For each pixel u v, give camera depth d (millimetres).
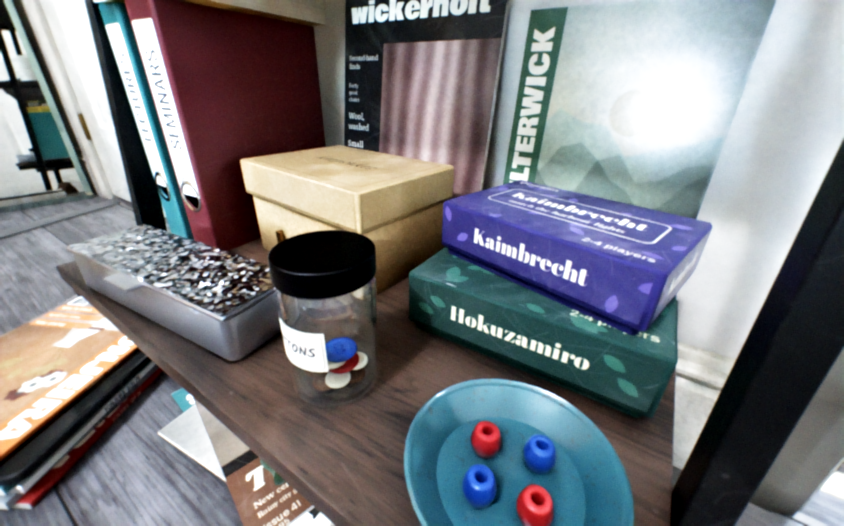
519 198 275
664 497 165
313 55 439
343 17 435
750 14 245
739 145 276
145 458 383
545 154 342
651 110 289
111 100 362
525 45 328
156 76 317
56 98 1146
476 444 173
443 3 353
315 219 312
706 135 274
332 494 164
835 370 279
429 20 365
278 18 378
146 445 396
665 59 276
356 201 262
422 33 373
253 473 355
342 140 509
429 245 360
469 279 246
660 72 279
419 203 319
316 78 451
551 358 215
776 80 253
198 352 247
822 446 303
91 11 333
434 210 349
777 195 274
